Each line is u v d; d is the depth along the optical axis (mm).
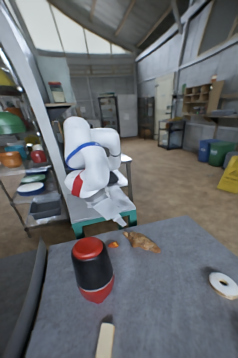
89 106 6895
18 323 442
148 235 727
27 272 612
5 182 3457
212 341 450
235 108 3331
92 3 5372
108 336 443
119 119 6731
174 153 4583
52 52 6090
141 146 5557
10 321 508
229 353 442
